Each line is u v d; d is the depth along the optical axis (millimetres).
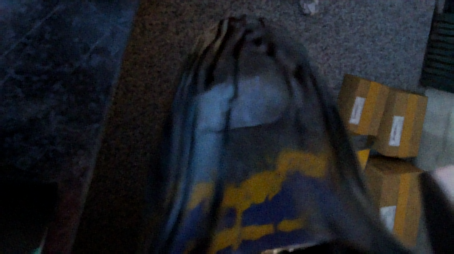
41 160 263
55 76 265
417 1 1679
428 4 1712
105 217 1118
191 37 1216
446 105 1620
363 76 1553
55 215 269
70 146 271
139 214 1163
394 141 1493
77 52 271
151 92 1165
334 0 1470
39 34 260
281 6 1363
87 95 275
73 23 269
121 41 284
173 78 1194
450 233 69
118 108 1123
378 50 1585
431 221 78
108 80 281
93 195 1101
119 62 285
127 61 1129
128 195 1146
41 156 263
